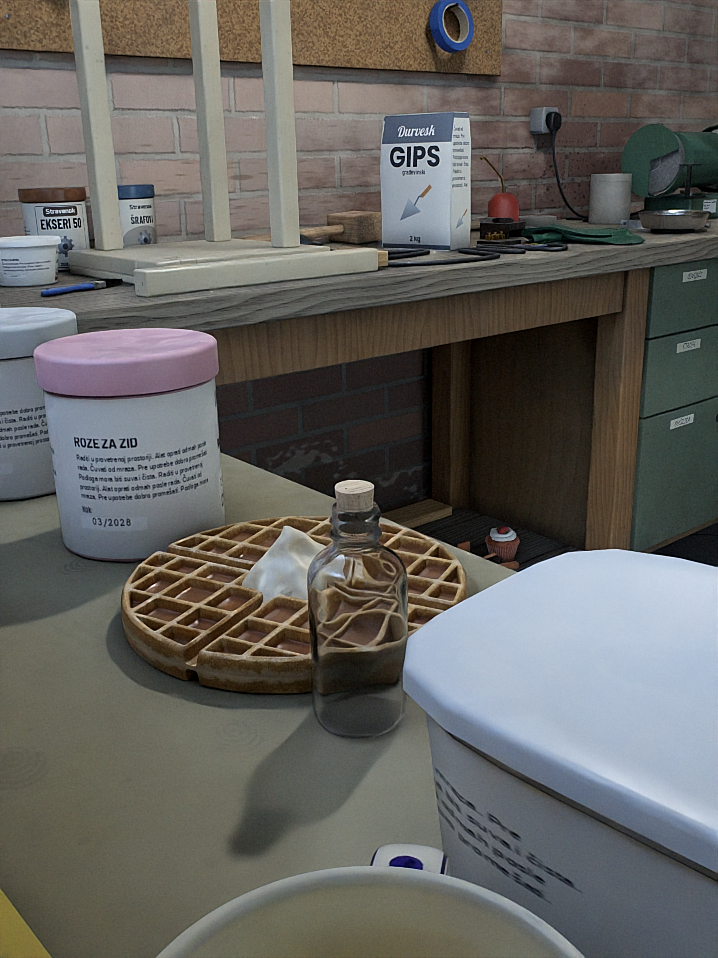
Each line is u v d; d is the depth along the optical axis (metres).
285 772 0.357
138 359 0.512
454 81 2.229
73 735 0.383
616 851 0.223
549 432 2.184
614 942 0.233
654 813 0.207
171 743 0.377
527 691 0.253
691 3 2.726
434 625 0.289
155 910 0.292
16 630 0.472
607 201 2.308
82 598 0.506
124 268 1.359
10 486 0.652
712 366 2.130
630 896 0.224
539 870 0.245
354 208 2.129
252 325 1.332
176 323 1.190
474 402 2.352
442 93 2.214
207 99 1.523
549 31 2.389
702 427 2.163
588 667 0.264
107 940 0.281
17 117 1.626
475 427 2.369
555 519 2.228
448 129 1.671
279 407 2.124
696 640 0.278
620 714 0.242
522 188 2.458
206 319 1.216
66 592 0.513
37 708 0.403
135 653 0.447
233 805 0.339
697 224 1.979
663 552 2.649
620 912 0.228
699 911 0.210
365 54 2.016
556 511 2.220
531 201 2.491
